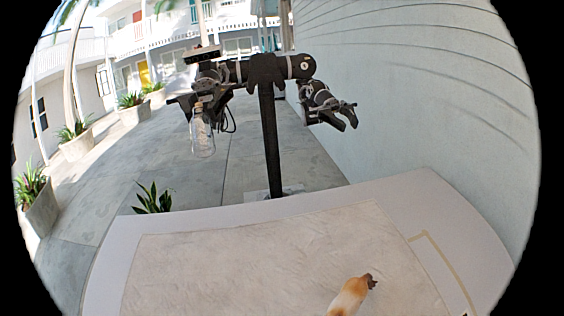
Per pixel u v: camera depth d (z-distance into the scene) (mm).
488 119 456
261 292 414
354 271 436
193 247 539
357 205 642
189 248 536
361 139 1616
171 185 2203
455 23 464
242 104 5187
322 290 405
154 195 1511
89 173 2633
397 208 601
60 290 653
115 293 361
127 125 4958
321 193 718
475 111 522
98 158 3162
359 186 728
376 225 555
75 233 1410
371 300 357
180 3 7174
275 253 514
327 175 2148
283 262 486
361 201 656
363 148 1613
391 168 1233
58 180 2489
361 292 278
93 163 2981
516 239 247
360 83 1463
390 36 959
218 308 376
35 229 976
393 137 1166
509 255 261
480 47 385
